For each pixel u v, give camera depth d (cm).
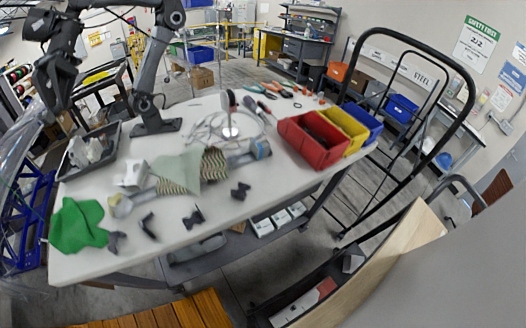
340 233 110.3
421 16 98.8
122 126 52.4
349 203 135.4
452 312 7.1
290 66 306.6
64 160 36.2
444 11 69.9
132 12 423.6
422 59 129.7
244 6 346.1
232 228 94.8
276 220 97.4
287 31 290.8
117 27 433.6
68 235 22.6
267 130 52.3
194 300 75.1
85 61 442.1
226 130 49.8
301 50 229.0
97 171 38.2
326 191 81.1
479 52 59.1
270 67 359.5
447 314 7.5
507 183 41.9
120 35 467.0
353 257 71.3
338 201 136.6
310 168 43.0
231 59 398.5
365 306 25.0
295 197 77.1
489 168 88.3
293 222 103.0
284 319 55.9
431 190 146.9
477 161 103.5
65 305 54.3
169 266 77.8
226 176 34.9
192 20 589.4
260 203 35.9
